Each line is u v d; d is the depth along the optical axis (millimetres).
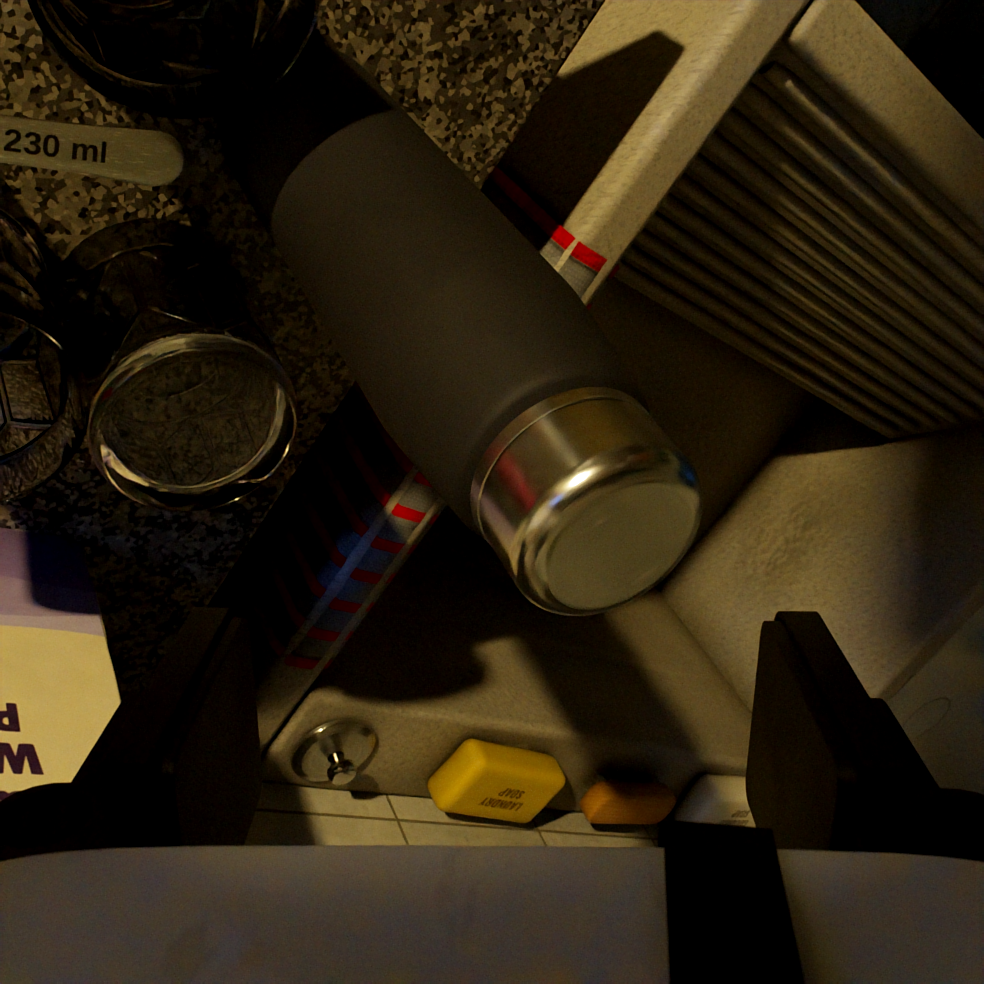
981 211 687
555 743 871
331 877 80
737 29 533
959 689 1205
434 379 288
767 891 77
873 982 71
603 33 601
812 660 136
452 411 281
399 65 453
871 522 1105
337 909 77
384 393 307
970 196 674
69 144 370
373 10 434
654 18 573
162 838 119
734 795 1003
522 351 279
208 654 138
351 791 803
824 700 129
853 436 1145
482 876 80
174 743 120
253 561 721
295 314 506
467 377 280
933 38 1713
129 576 562
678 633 1202
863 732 121
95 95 412
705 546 1249
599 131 583
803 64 578
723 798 991
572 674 963
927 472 1074
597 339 292
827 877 81
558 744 874
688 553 1265
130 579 563
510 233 325
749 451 1195
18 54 392
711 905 75
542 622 1012
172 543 560
